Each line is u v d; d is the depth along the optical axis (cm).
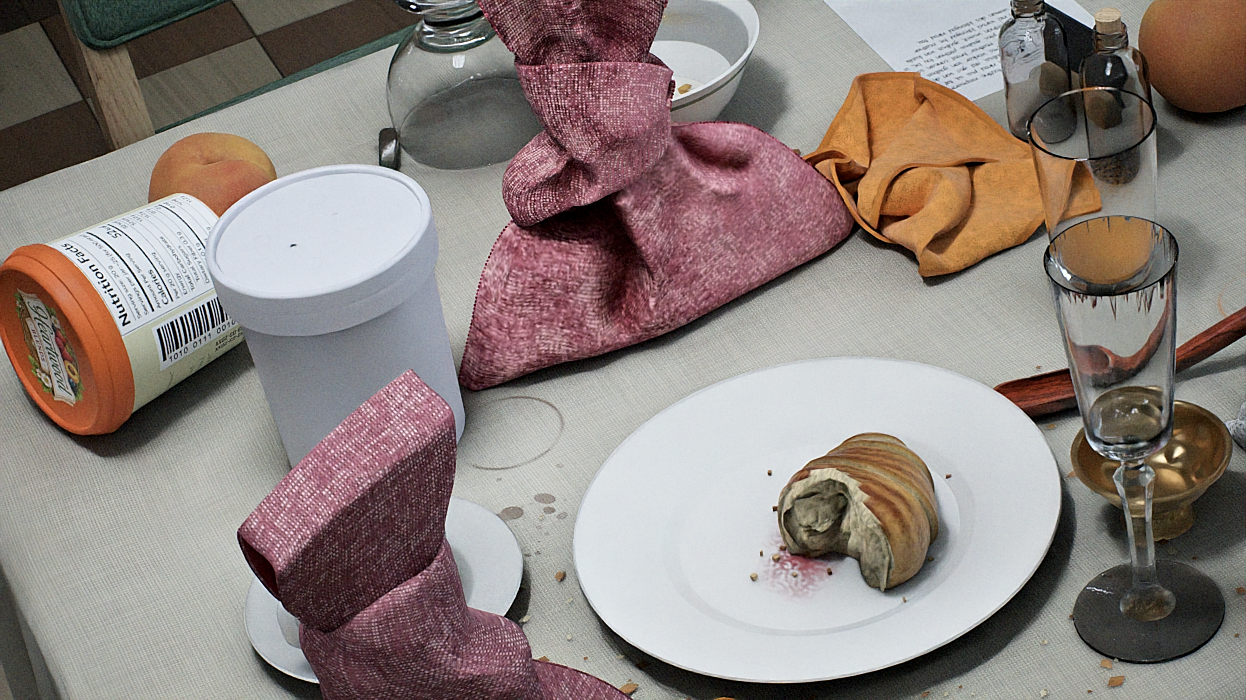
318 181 178.3
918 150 192.2
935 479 170.5
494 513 175.7
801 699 160.3
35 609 176.0
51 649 173.1
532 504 175.7
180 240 185.1
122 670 170.5
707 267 184.6
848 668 158.4
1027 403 174.9
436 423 143.6
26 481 184.8
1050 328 180.1
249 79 362.7
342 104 211.1
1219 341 173.2
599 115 177.7
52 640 173.6
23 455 186.8
